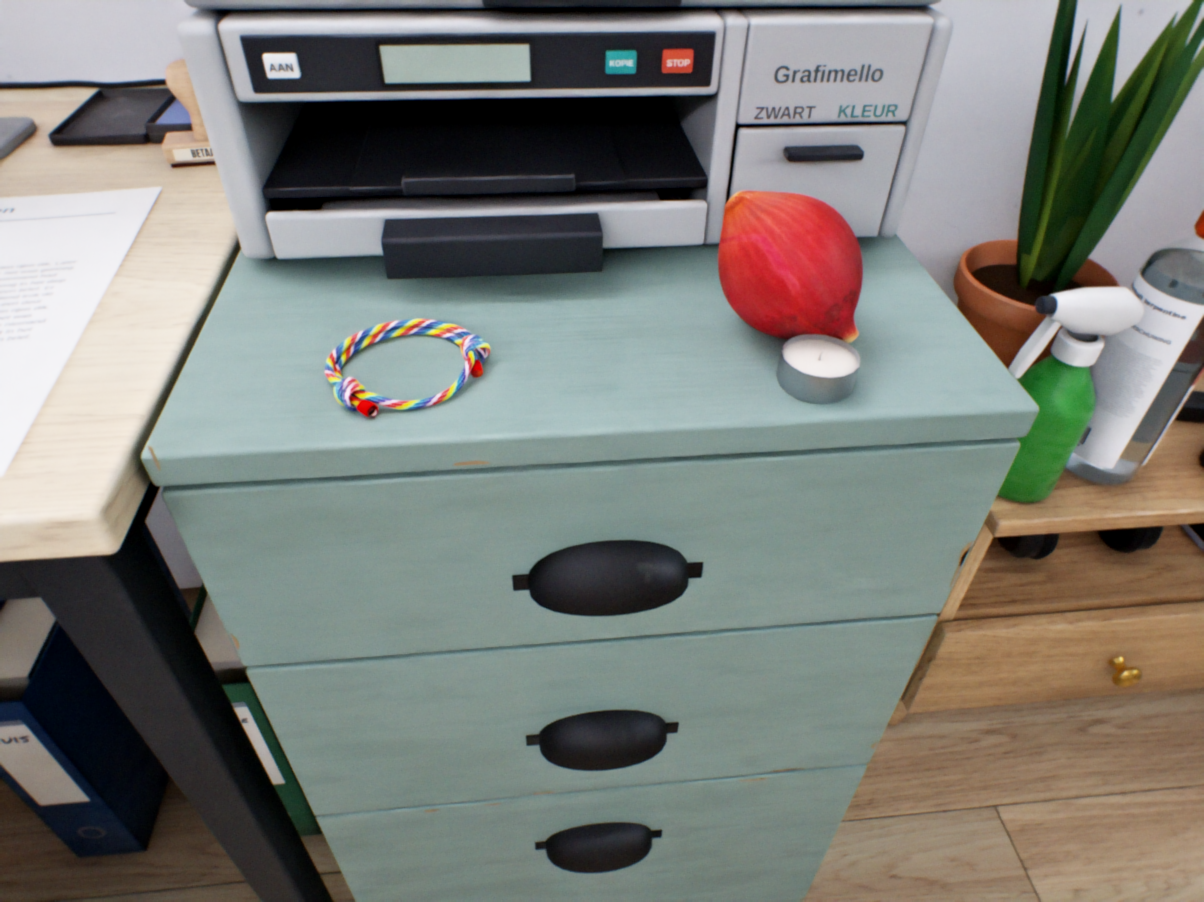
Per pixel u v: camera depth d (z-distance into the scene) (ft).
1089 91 2.372
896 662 1.736
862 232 1.650
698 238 1.573
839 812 2.210
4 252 1.598
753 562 1.462
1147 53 2.277
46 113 2.185
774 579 1.501
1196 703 3.650
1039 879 3.066
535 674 1.622
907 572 1.530
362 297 1.498
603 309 1.482
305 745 1.705
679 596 1.414
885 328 1.451
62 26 2.390
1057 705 3.629
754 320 1.339
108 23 2.397
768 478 1.323
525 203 1.655
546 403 1.269
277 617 1.423
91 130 2.072
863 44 1.414
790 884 2.525
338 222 1.475
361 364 1.338
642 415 1.250
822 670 1.726
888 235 1.664
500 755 1.818
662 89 1.428
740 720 1.828
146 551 1.406
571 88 1.408
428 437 1.202
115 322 1.419
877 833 3.185
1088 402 2.254
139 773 3.062
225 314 1.446
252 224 1.504
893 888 3.032
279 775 2.818
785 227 1.254
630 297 1.516
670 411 1.259
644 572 1.367
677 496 1.328
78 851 3.028
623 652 1.604
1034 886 3.047
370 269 1.578
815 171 1.553
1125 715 3.597
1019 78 2.792
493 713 1.700
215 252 1.618
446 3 1.337
